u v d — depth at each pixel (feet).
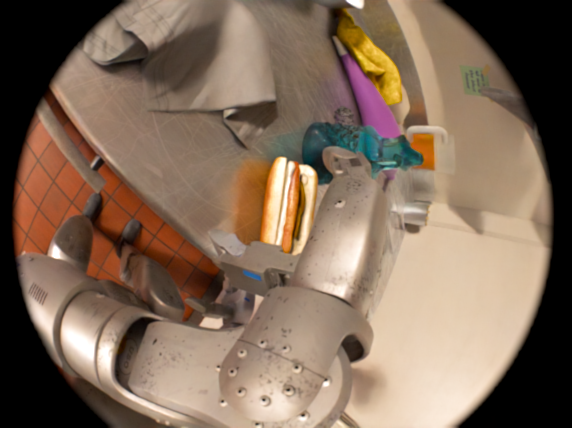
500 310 1.320
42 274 0.194
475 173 1.883
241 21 0.480
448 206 2.556
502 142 1.295
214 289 3.875
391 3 0.963
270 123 0.731
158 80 0.428
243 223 0.734
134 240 2.775
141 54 0.336
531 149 0.969
